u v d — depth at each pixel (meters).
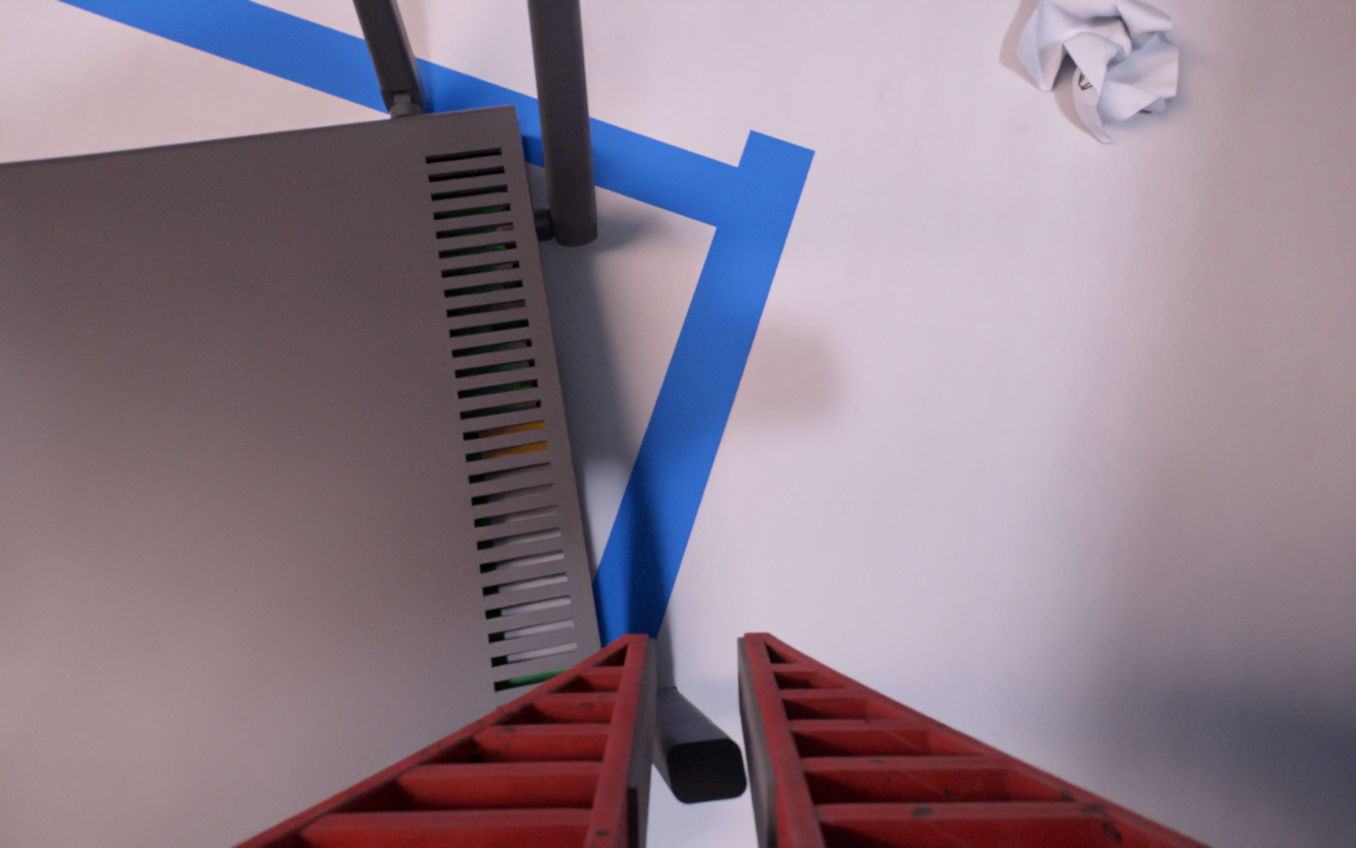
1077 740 0.296
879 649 0.299
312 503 0.257
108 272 0.269
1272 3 0.371
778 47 0.351
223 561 0.251
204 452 0.258
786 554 0.304
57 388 0.260
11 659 0.242
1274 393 0.330
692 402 0.314
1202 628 0.308
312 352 0.267
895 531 0.309
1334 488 0.323
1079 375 0.327
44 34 0.331
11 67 0.327
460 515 0.259
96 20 0.334
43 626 0.244
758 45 0.351
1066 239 0.340
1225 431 0.325
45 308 0.265
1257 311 0.338
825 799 0.099
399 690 0.246
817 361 0.321
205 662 0.245
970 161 0.345
